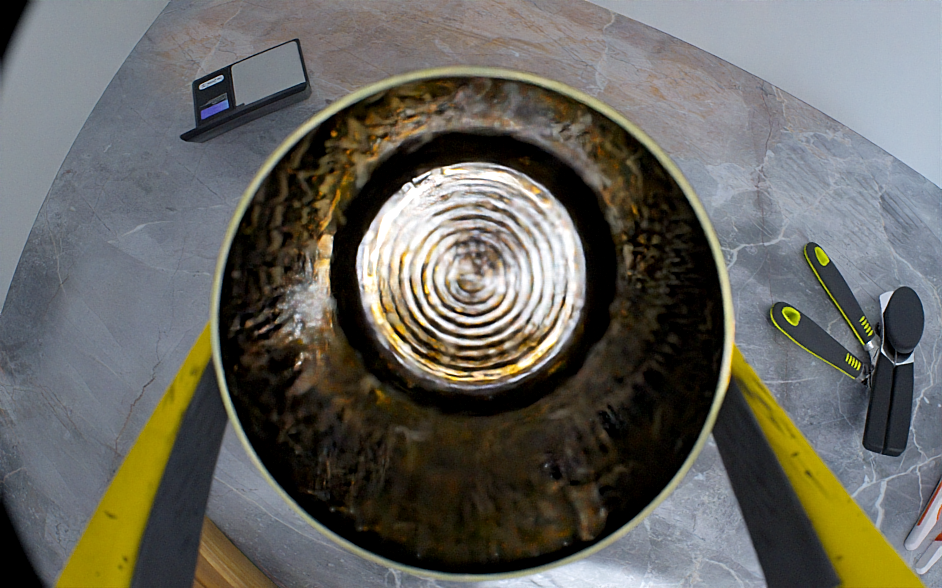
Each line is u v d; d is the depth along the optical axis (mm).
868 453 509
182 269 408
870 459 508
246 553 359
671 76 579
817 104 612
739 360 90
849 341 539
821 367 522
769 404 81
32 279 354
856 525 61
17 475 295
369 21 517
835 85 571
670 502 453
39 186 361
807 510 65
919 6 417
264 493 379
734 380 86
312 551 375
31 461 307
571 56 556
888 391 477
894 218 605
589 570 422
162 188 421
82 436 338
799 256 552
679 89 576
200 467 62
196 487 60
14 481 291
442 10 540
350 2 519
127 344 376
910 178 634
